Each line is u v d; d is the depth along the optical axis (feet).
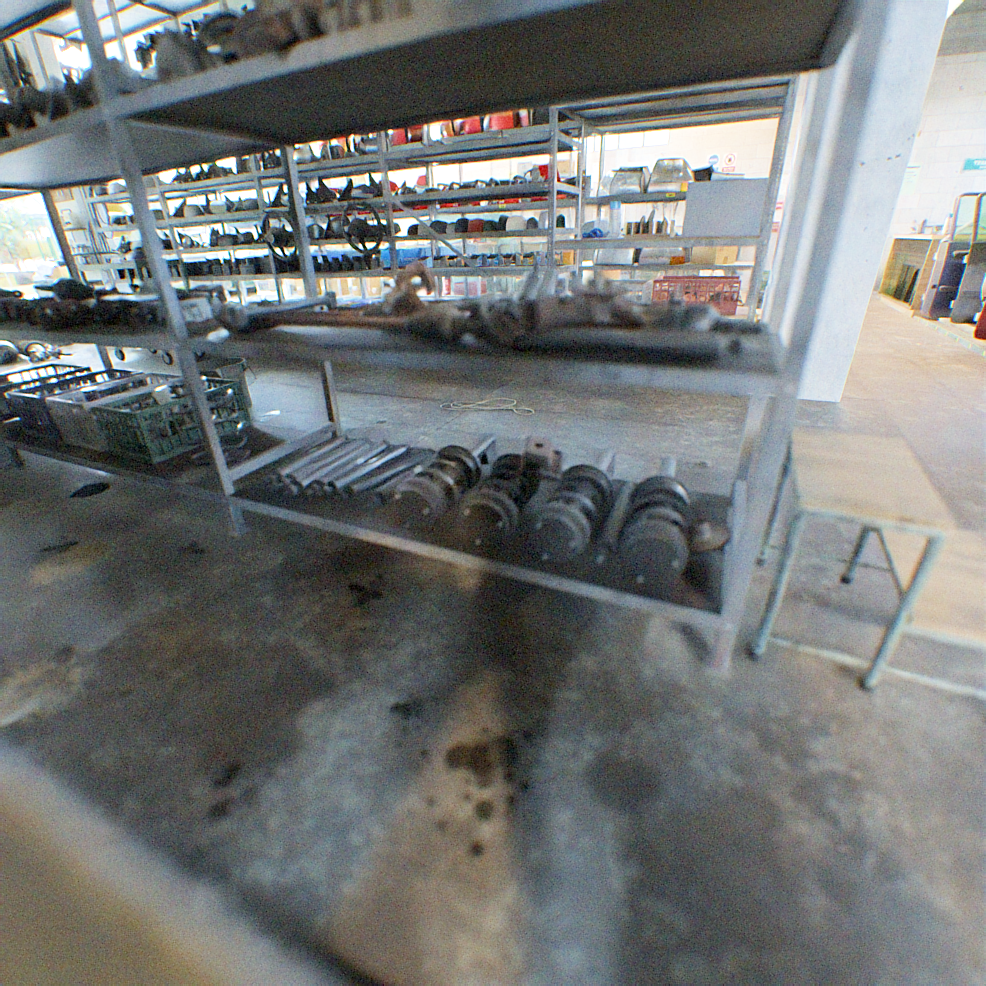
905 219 24.182
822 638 3.976
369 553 5.340
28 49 14.162
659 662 3.831
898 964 2.152
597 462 5.115
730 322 3.241
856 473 3.422
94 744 3.338
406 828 2.800
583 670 3.792
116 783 3.082
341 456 6.048
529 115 13.723
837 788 2.890
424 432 8.659
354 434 8.705
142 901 0.443
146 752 3.277
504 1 2.478
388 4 3.007
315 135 5.223
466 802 2.922
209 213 13.724
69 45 15.550
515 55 3.200
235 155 5.856
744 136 25.513
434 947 2.304
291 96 3.846
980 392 9.654
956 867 2.480
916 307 17.734
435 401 10.309
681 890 2.471
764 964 2.188
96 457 6.772
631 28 2.825
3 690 3.780
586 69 3.520
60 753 3.279
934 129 22.344
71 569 5.259
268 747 3.291
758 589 4.559
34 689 3.781
